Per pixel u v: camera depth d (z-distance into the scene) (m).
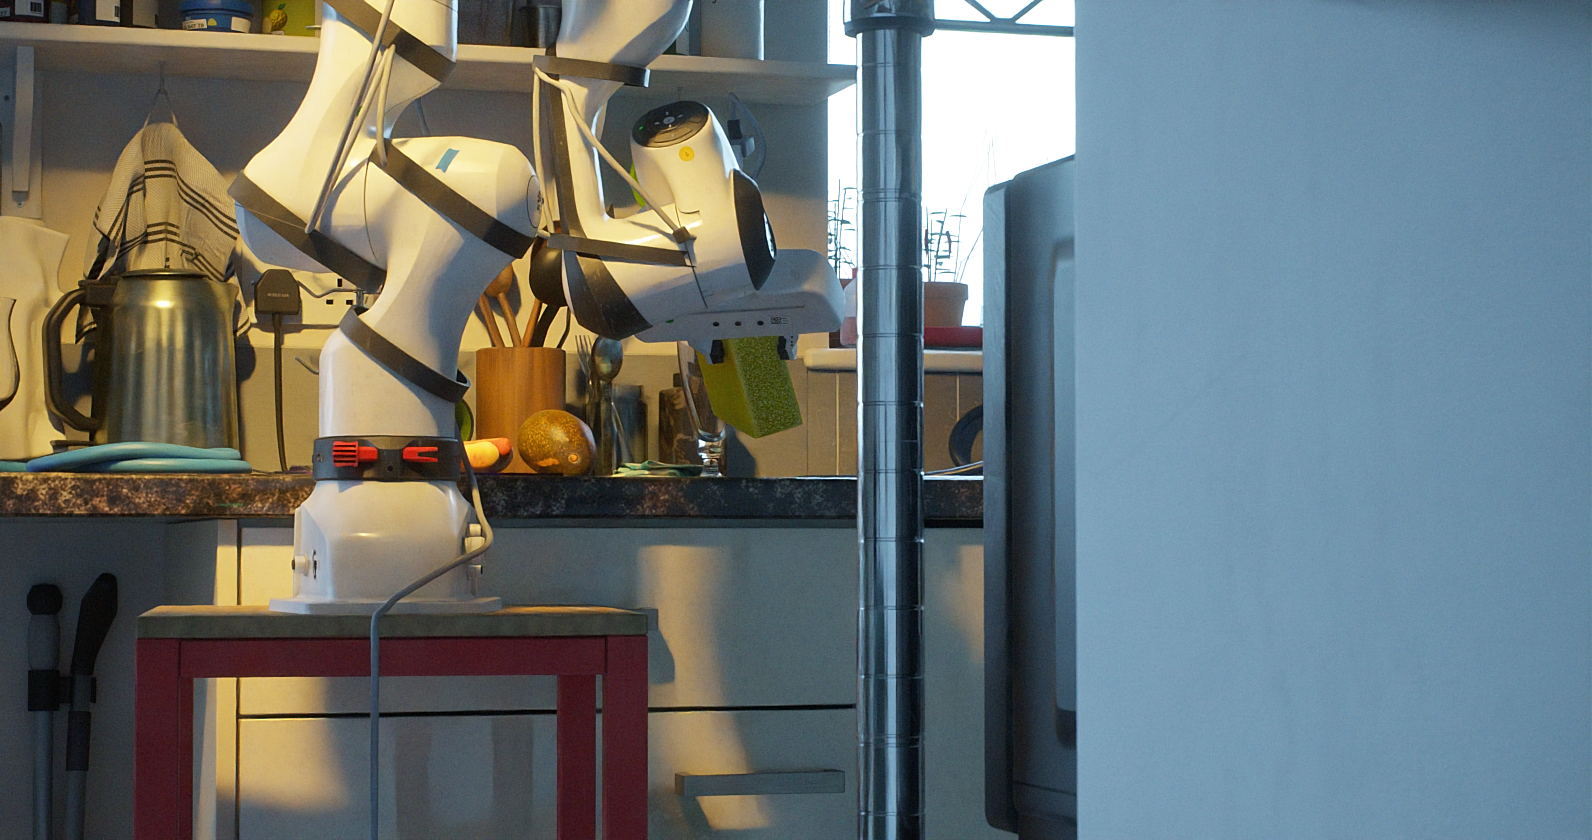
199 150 3.167
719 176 2.414
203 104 3.170
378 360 2.260
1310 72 0.566
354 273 2.293
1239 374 0.596
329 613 2.154
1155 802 0.634
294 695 2.578
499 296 3.217
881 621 1.044
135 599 3.127
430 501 2.233
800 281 2.560
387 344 2.256
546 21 3.201
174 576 3.013
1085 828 0.672
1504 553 0.494
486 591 2.633
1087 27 0.676
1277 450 0.578
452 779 2.616
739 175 2.438
